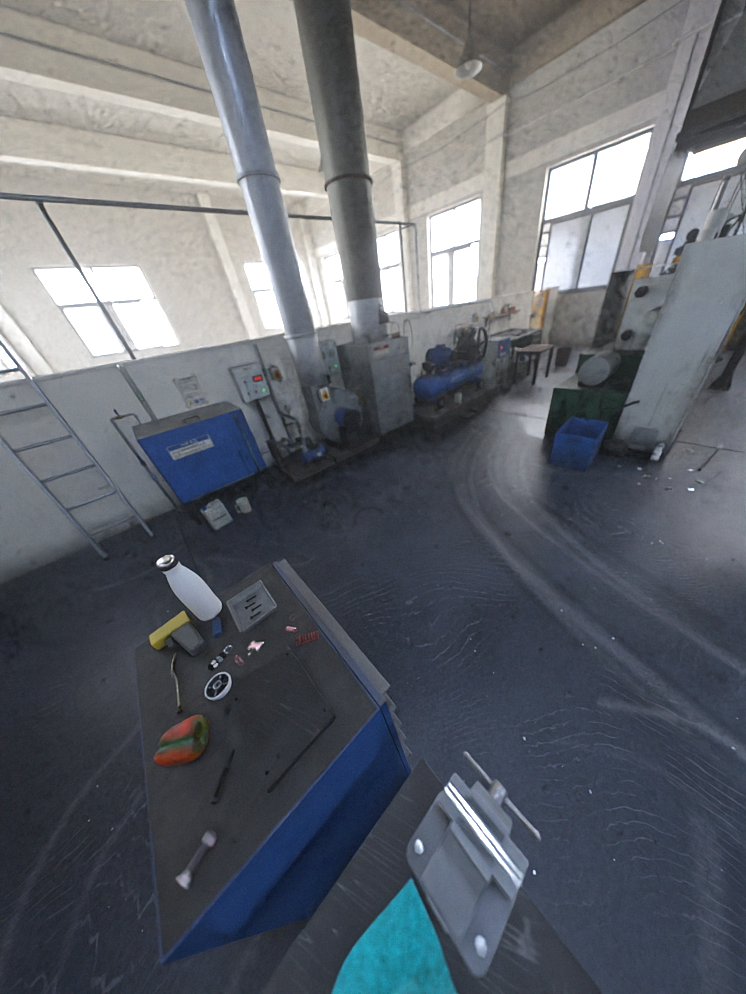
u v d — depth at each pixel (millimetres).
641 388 2744
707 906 865
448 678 1464
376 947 449
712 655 1408
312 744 574
